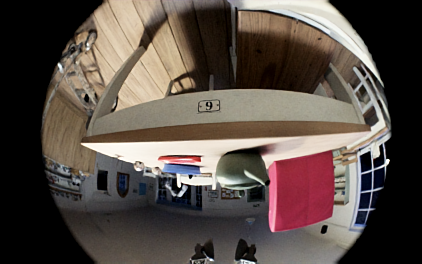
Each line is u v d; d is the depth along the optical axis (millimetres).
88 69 425
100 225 1093
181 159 248
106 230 1084
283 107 188
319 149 241
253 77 376
